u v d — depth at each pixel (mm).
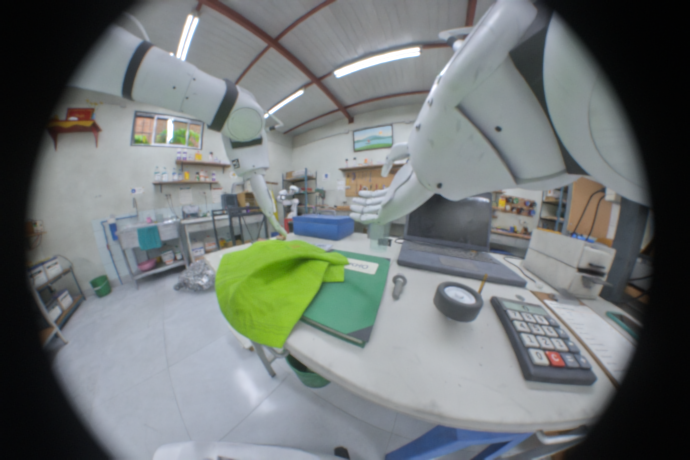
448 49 563
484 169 59
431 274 263
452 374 75
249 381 482
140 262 1008
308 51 872
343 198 2964
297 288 188
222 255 332
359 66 1077
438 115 54
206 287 1113
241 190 2456
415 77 1147
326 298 174
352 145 2554
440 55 681
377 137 2234
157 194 1147
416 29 465
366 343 122
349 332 122
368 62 1006
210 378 420
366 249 431
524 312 95
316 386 494
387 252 405
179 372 363
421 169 90
